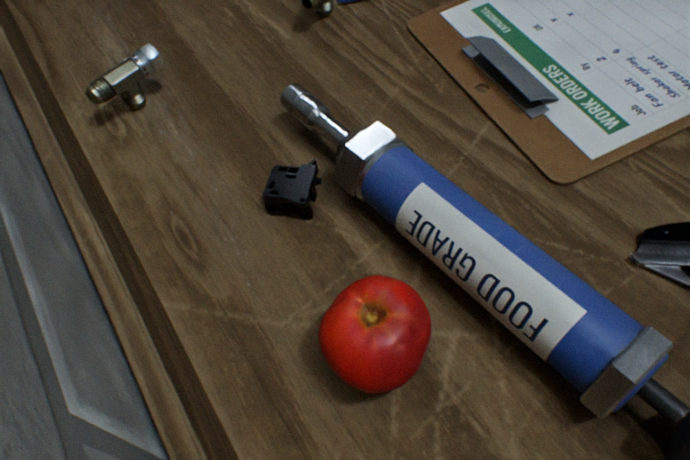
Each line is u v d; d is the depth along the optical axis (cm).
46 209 30.9
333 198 40.5
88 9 58.5
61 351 20.4
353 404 31.8
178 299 37.1
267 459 30.7
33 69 47.0
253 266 37.9
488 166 40.6
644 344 26.8
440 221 32.7
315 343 34.2
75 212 32.0
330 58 49.7
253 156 43.9
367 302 29.4
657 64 43.9
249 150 44.3
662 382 30.7
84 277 29.9
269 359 33.9
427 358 32.8
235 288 37.1
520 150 40.9
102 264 29.7
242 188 42.1
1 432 13.9
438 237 32.7
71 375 20.0
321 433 31.1
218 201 41.6
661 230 35.1
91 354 23.5
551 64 45.3
